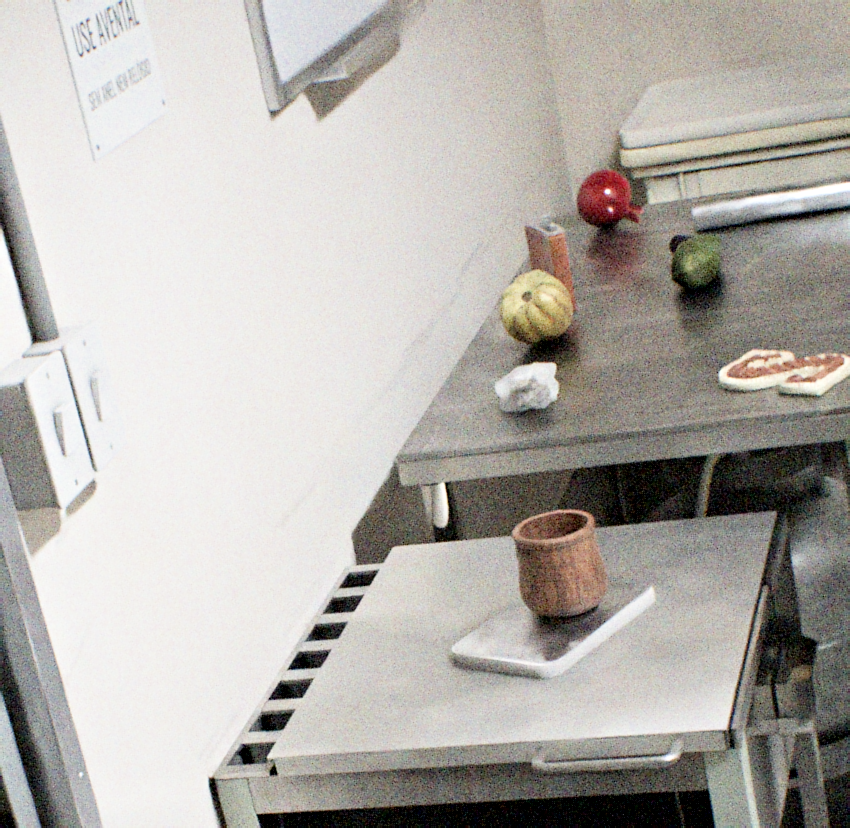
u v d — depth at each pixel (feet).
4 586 6.117
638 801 7.719
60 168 6.624
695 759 6.783
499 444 8.407
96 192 6.856
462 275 10.921
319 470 8.644
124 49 7.127
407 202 10.105
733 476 10.256
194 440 7.450
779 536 7.973
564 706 7.063
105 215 6.907
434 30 10.784
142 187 7.203
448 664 7.545
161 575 7.095
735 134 11.896
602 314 9.686
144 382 7.090
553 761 6.919
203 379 7.571
